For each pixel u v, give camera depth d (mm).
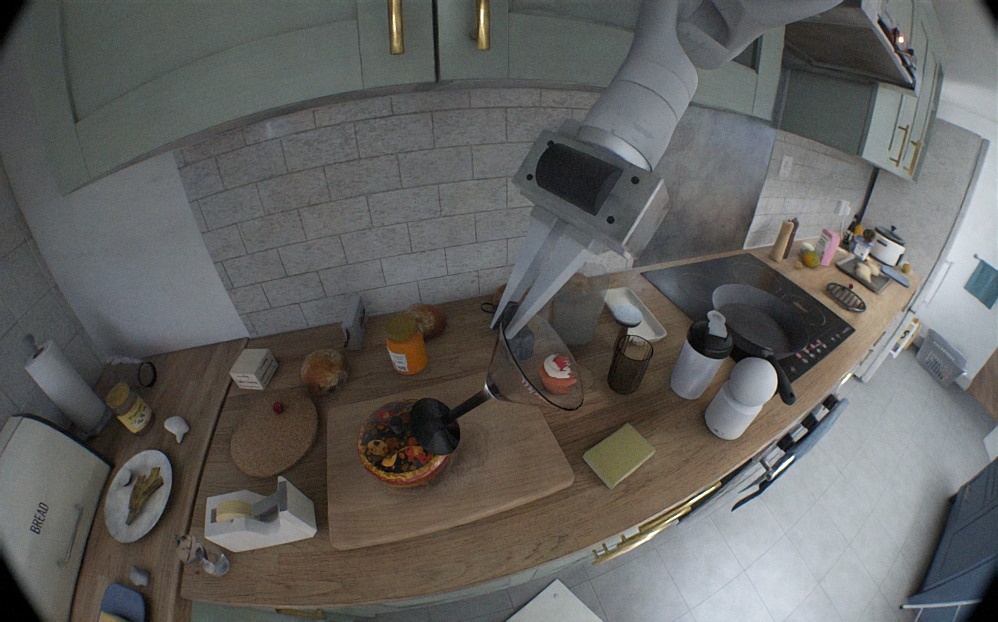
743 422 420
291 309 679
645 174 211
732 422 431
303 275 645
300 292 664
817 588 625
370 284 713
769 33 298
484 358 643
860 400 1337
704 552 911
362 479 403
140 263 474
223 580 247
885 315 698
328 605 263
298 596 263
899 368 1464
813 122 658
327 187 563
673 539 983
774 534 888
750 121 747
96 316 465
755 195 931
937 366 1241
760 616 630
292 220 572
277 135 472
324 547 327
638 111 210
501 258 781
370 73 242
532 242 281
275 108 237
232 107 210
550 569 726
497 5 234
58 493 167
